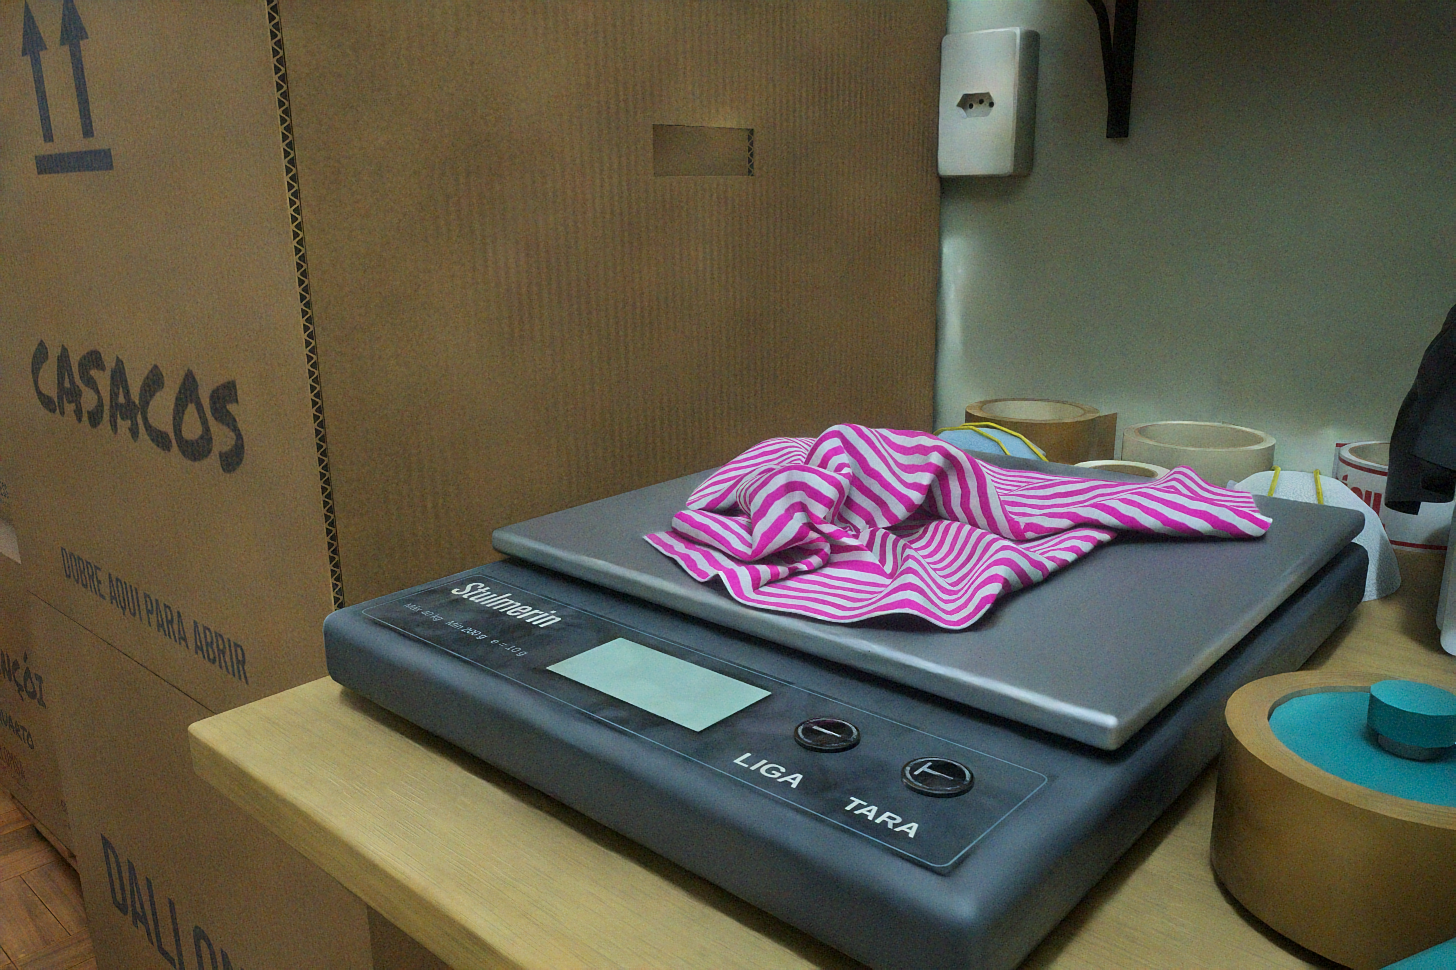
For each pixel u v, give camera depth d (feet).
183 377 2.165
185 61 1.894
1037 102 3.016
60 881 5.292
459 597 1.606
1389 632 1.783
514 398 2.159
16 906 5.109
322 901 2.228
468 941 1.114
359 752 1.451
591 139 2.196
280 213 1.782
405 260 1.933
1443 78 2.401
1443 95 2.407
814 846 1.001
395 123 1.877
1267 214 2.689
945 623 1.321
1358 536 1.938
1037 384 3.184
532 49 2.058
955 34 3.014
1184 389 2.907
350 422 1.905
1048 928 1.003
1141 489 1.663
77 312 2.480
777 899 1.036
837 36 2.712
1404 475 1.783
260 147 1.782
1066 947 1.058
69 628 3.002
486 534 2.162
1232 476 2.350
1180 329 2.883
